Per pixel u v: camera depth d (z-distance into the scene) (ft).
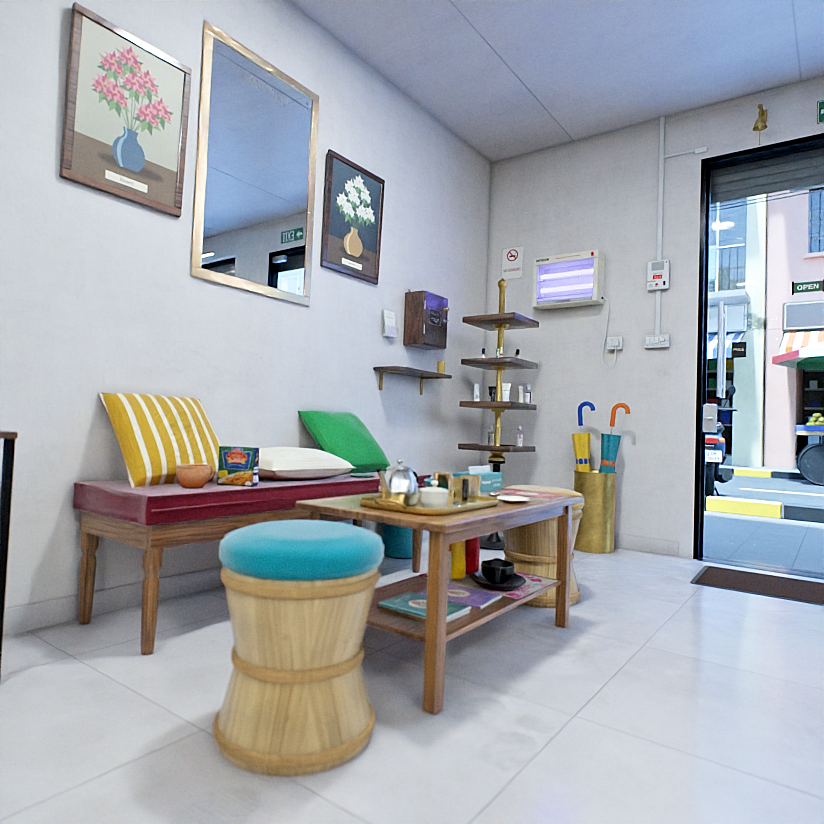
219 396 7.725
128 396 6.510
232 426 7.894
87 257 6.360
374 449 8.993
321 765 3.695
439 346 11.090
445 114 11.593
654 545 11.059
